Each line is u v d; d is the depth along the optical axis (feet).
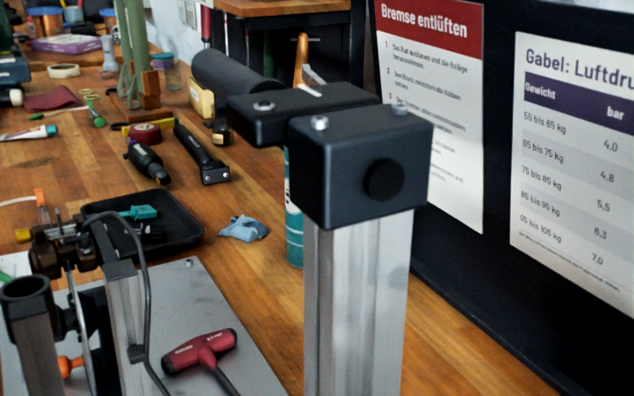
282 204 3.523
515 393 2.158
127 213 3.279
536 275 2.217
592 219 1.873
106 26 7.657
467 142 2.285
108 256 1.763
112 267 1.612
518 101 1.976
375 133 0.947
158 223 3.288
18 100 5.192
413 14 2.311
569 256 2.020
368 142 0.940
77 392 2.107
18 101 5.197
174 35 7.748
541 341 2.266
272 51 3.319
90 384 2.052
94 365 2.156
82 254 1.761
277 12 2.546
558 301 2.149
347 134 0.934
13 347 2.323
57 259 1.776
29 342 1.346
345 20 2.729
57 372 1.407
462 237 2.553
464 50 2.119
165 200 3.491
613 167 1.734
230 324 2.438
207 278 2.741
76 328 1.926
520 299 2.318
